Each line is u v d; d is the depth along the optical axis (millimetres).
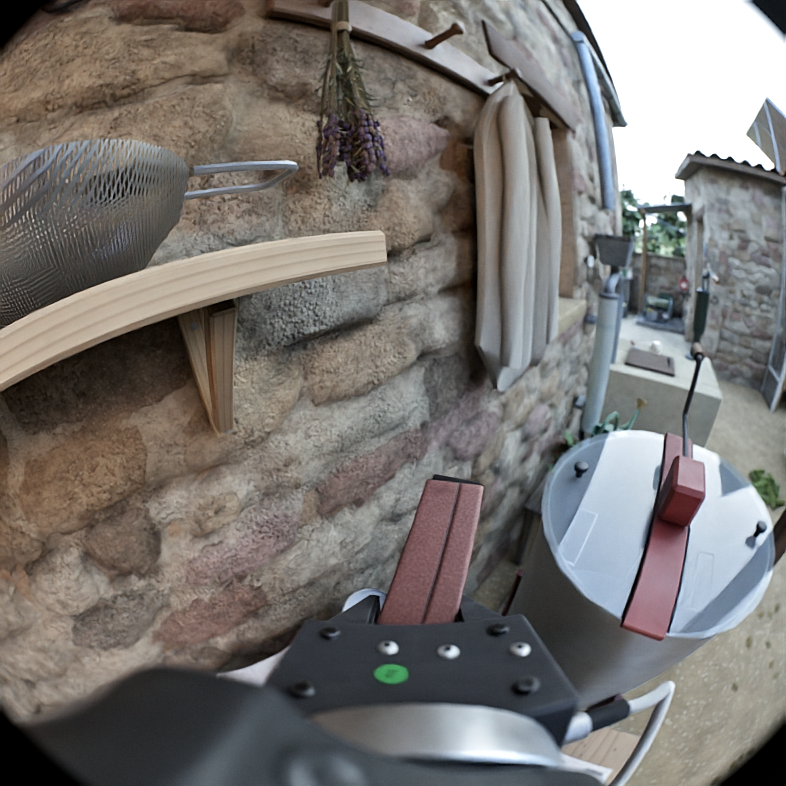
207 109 211
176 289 104
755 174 1303
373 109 373
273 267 133
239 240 292
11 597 106
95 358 208
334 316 407
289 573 454
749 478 1266
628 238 1236
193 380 292
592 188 1310
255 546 401
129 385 240
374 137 273
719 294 2360
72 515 197
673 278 4804
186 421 294
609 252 1354
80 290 95
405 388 571
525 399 1057
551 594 397
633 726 412
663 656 221
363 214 434
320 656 67
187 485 335
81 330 78
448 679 56
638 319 4771
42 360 67
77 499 201
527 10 567
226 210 280
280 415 401
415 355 579
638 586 285
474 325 691
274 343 366
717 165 1650
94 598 209
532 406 1077
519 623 80
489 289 547
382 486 608
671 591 255
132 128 165
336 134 254
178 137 204
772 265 1657
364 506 587
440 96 439
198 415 302
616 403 1836
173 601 322
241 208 291
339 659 66
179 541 333
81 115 122
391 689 53
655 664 235
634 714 461
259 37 204
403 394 563
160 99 178
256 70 239
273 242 132
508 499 1210
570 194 1103
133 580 272
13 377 57
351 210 415
